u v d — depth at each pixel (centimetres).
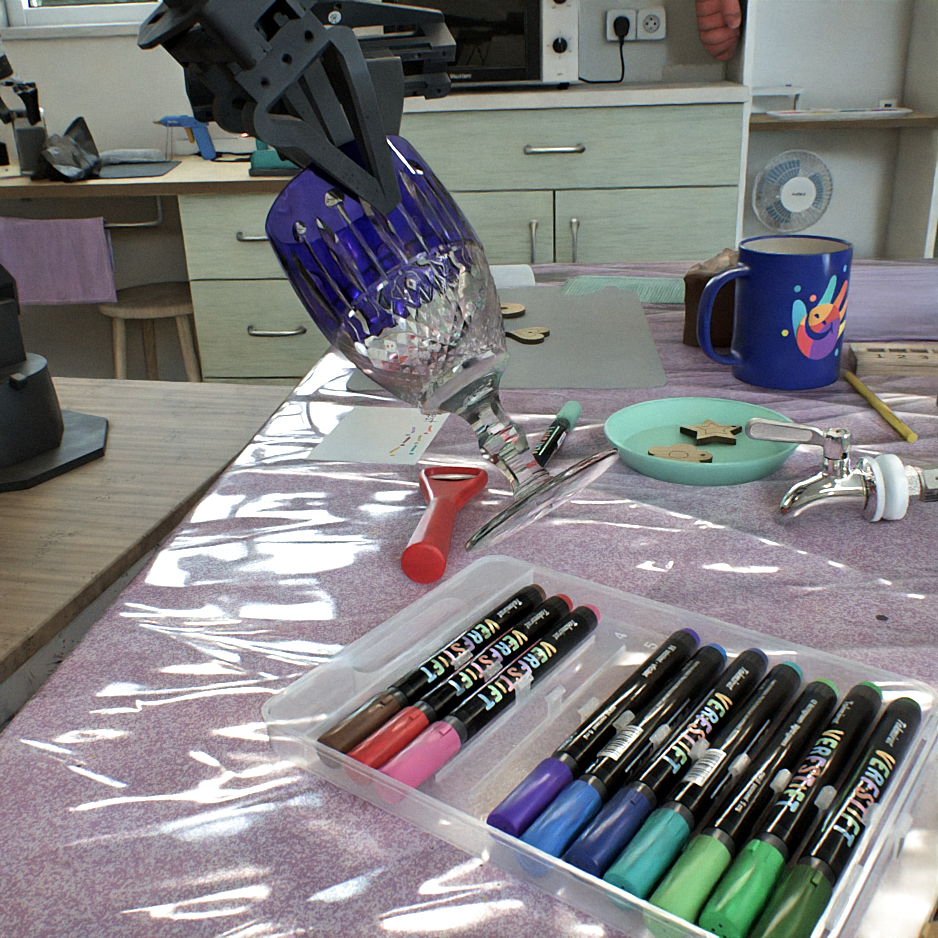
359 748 36.3
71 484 88.7
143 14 270.5
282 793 36.4
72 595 70.3
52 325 294.6
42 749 39.2
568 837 32.5
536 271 118.2
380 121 41.4
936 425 68.0
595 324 94.0
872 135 250.1
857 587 48.5
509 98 214.0
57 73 267.4
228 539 55.7
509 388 77.9
